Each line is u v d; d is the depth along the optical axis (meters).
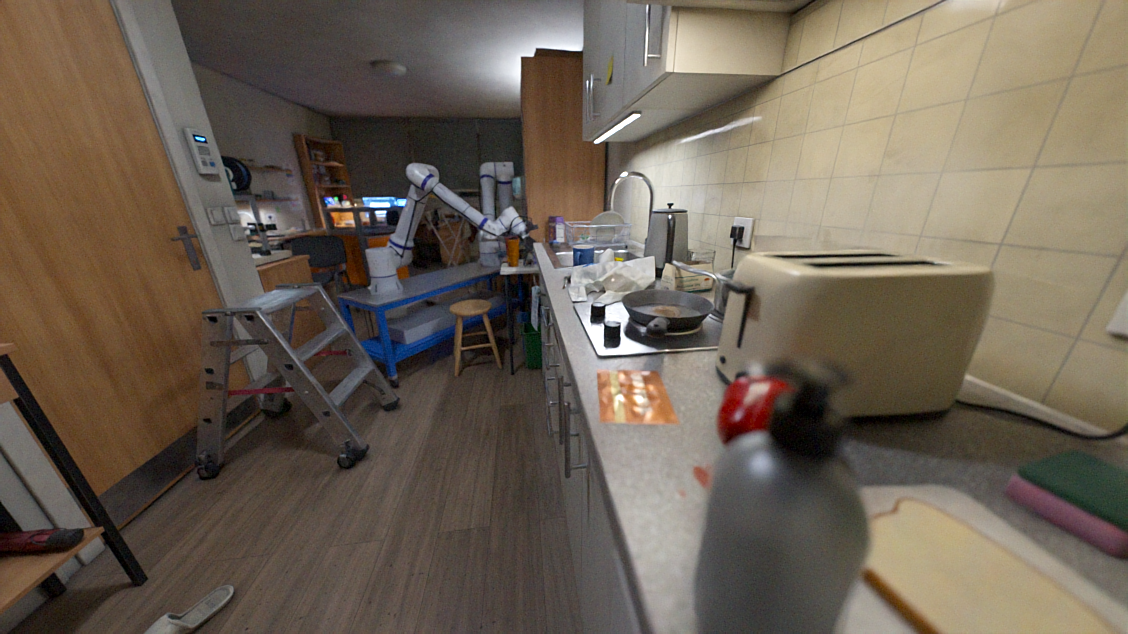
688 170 1.310
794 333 0.380
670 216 1.047
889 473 0.342
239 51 3.168
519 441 1.694
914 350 0.379
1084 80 0.393
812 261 0.418
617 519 0.299
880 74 0.610
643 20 0.923
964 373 0.404
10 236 1.024
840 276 0.356
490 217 2.489
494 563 1.135
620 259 1.623
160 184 1.462
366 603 1.028
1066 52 0.405
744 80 0.873
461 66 3.605
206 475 1.473
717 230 1.138
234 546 1.201
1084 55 0.392
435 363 2.492
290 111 4.795
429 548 1.186
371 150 6.007
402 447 1.664
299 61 3.418
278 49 3.135
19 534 0.920
